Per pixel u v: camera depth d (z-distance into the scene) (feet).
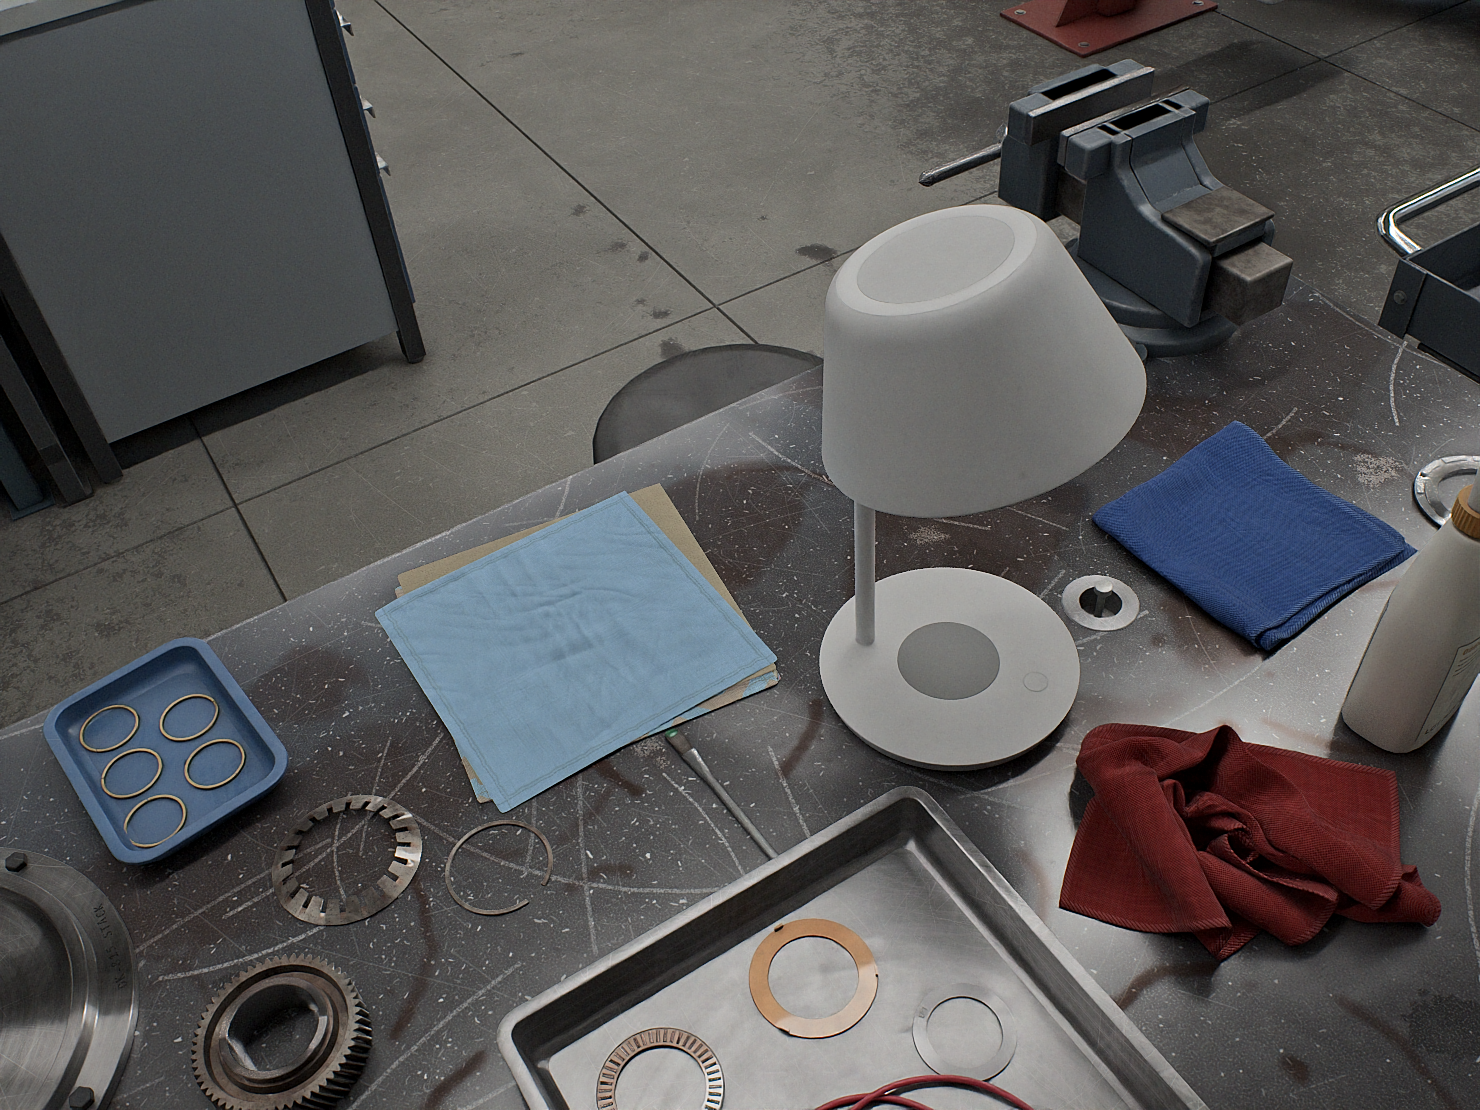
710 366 5.317
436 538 3.717
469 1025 2.711
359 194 8.118
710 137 10.990
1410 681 2.859
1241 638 3.294
